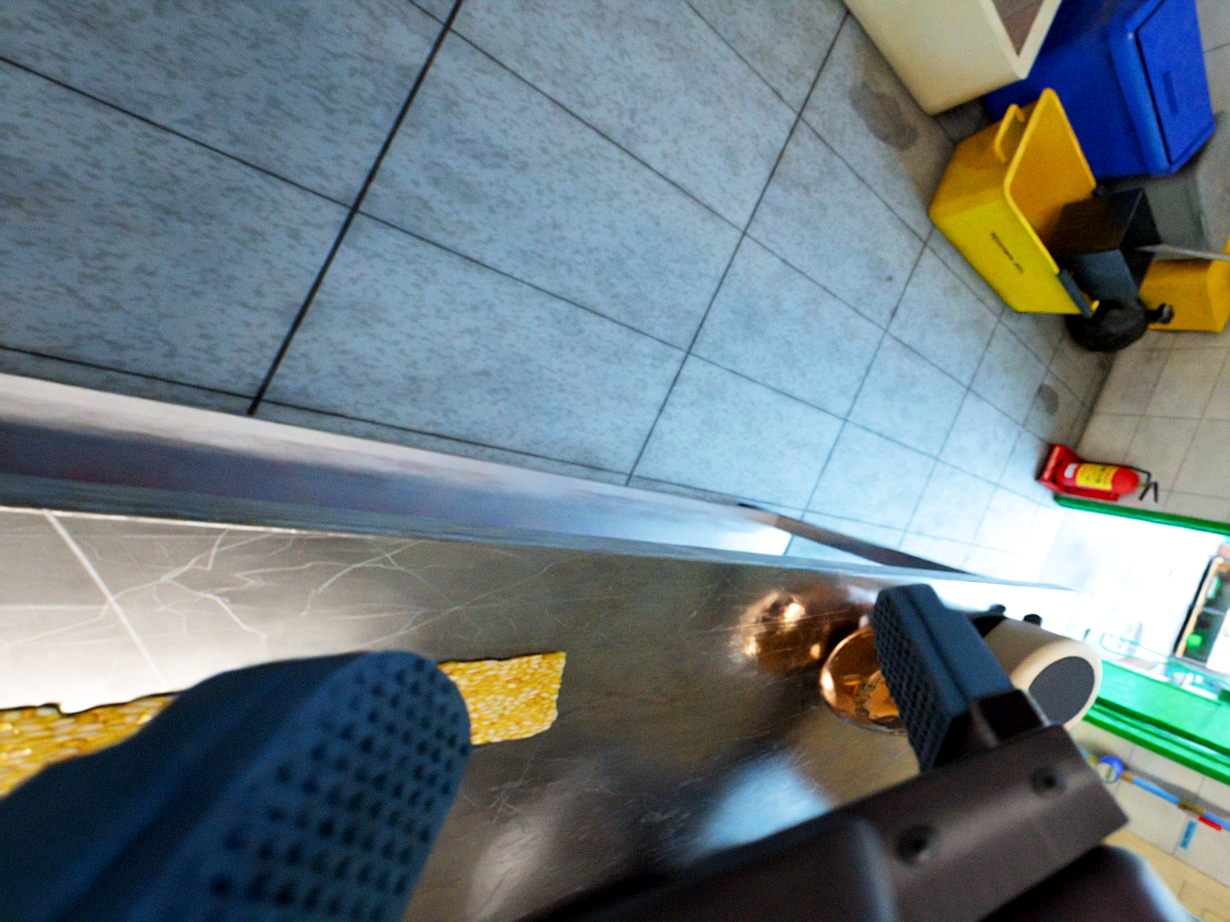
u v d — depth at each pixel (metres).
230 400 0.454
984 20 0.729
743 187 0.727
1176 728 1.589
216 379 0.445
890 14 0.753
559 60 0.546
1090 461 1.833
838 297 0.904
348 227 0.474
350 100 0.453
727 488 0.853
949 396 1.229
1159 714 1.757
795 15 0.709
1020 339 1.387
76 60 0.361
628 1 0.573
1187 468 1.647
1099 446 1.844
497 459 0.610
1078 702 0.364
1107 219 1.011
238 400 0.457
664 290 0.690
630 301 0.664
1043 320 1.447
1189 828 1.374
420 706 0.065
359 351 0.502
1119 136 1.004
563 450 0.658
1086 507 1.811
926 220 1.004
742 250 0.752
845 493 1.064
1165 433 1.721
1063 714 0.353
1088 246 1.019
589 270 0.621
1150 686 2.348
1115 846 0.056
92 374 0.401
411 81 0.476
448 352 0.550
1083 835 0.054
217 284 0.431
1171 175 1.121
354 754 0.054
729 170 0.706
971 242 1.046
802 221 0.809
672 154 0.650
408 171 0.491
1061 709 0.350
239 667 0.053
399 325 0.517
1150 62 0.856
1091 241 1.018
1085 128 1.008
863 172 0.865
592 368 0.655
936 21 0.747
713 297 0.742
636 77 0.599
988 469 1.468
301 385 0.481
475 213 0.533
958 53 0.789
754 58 0.687
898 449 1.148
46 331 0.383
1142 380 1.822
